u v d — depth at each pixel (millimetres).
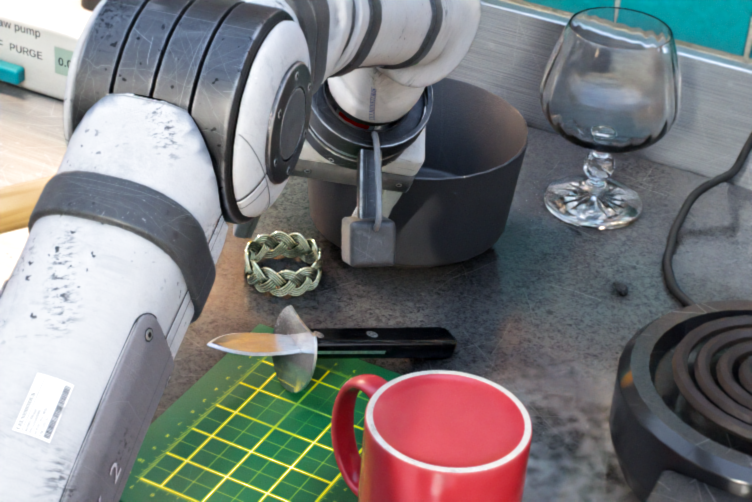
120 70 522
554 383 1002
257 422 945
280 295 1059
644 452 871
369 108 852
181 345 1009
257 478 904
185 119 513
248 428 940
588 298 1084
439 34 781
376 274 1091
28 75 1290
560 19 1240
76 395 471
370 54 683
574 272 1109
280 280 1052
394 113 857
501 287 1088
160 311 499
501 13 1254
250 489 896
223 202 530
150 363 497
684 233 1162
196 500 885
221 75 515
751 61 1202
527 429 804
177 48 521
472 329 1045
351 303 1060
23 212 923
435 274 1096
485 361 1017
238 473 906
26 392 468
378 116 857
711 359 909
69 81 529
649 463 869
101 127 513
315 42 595
